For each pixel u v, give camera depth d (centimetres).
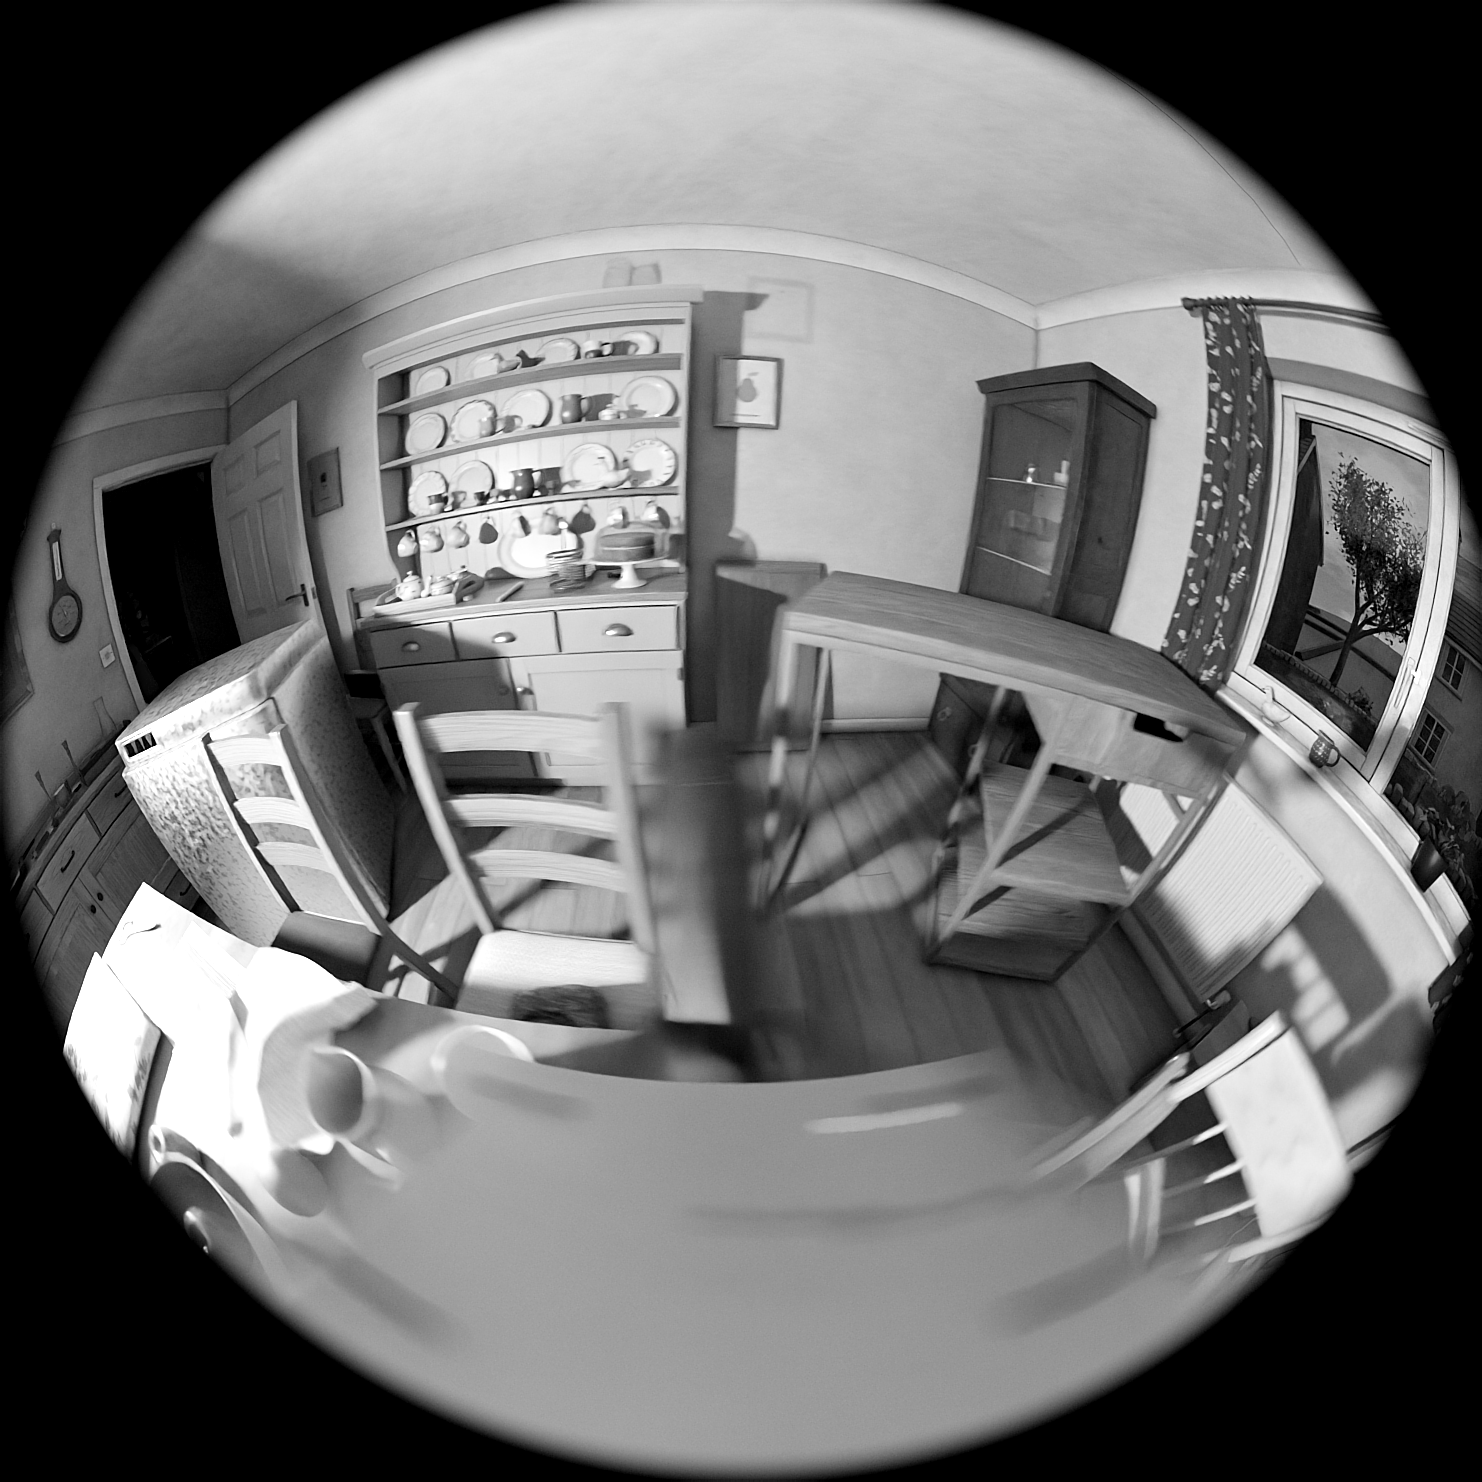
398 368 88.8
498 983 63.1
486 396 119.1
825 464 157.4
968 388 138.4
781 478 159.4
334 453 111.3
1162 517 94.0
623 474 137.3
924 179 46.0
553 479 144.7
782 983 111.8
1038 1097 72.6
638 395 130.5
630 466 145.3
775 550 176.2
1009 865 90.8
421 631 128.8
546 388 123.1
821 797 184.1
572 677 148.6
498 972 65.0
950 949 113.3
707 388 135.5
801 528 172.0
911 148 33.1
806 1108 5.3
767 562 175.7
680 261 101.0
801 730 209.1
